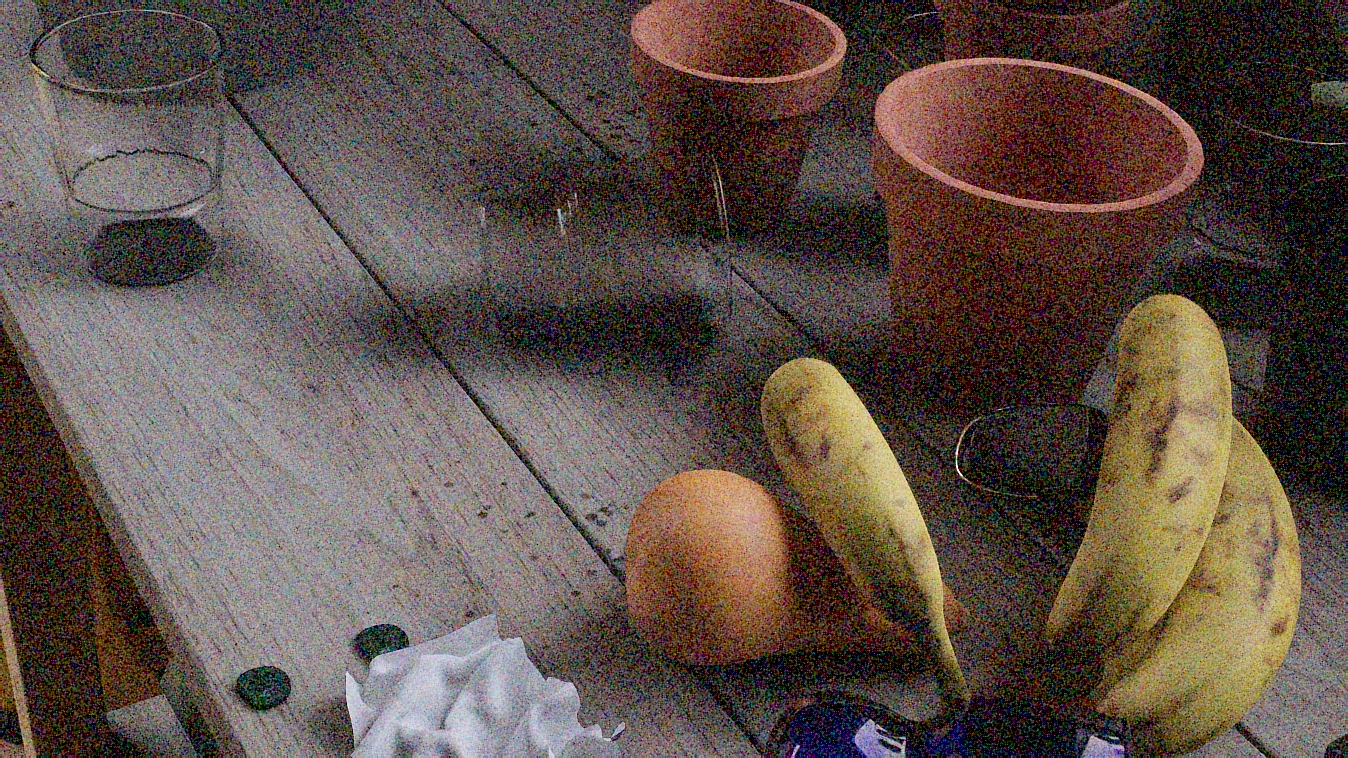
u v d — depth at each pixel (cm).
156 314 78.5
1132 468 58.4
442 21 104.6
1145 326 64.8
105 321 77.9
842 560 59.6
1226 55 93.7
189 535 67.0
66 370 74.8
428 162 91.0
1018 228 67.9
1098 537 57.7
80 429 71.7
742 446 73.7
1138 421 59.8
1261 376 80.3
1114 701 56.6
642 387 76.5
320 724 59.9
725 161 83.8
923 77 75.9
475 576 66.2
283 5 93.9
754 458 73.1
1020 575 68.3
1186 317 64.4
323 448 71.8
